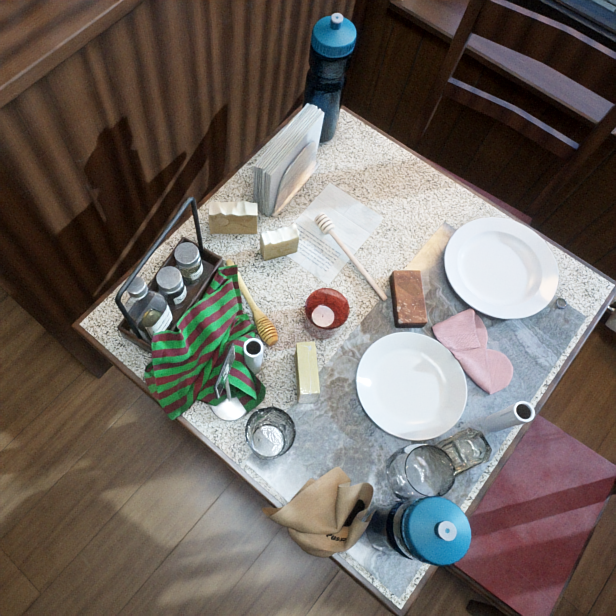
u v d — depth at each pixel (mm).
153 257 936
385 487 798
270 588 1412
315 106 899
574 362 1648
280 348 877
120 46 830
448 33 1329
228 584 1415
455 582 1422
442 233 958
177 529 1463
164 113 1025
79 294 1209
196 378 826
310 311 902
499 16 1035
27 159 830
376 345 860
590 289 921
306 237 953
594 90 1033
